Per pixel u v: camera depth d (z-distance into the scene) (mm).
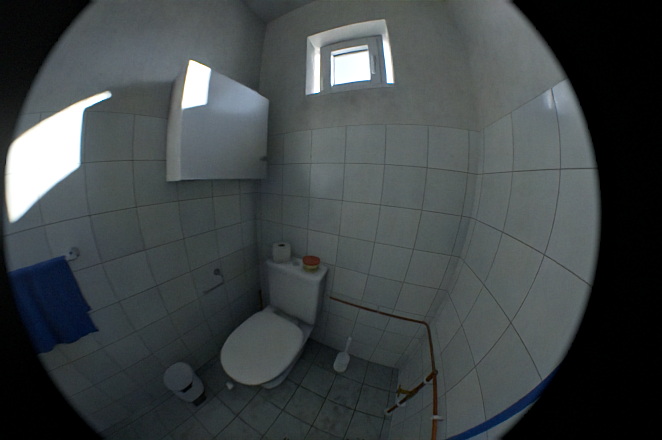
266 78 894
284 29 739
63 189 200
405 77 519
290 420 490
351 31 598
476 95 360
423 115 529
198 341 753
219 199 857
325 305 981
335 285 915
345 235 830
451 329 424
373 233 751
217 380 677
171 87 479
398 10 389
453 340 377
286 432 416
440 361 387
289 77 811
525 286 151
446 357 364
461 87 396
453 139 484
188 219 703
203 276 804
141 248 502
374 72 630
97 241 333
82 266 269
